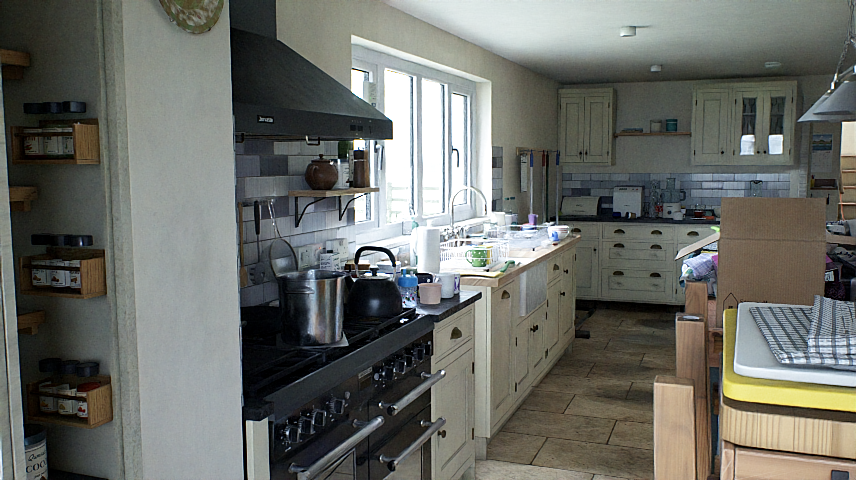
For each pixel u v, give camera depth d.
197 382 1.637
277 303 2.868
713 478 0.897
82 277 1.382
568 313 5.706
